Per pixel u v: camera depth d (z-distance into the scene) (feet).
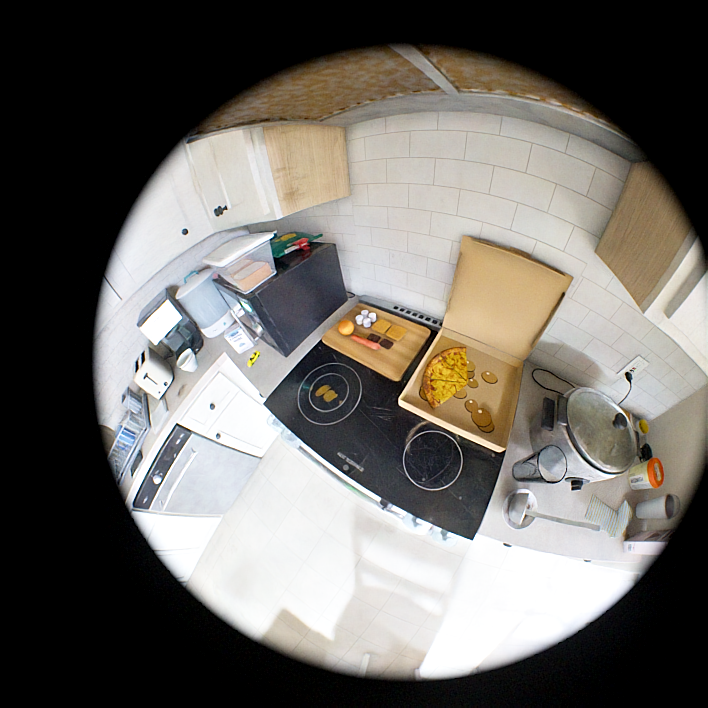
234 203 1.063
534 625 1.298
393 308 2.546
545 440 1.292
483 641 1.287
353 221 1.873
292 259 1.754
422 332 2.302
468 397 1.851
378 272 2.327
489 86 0.309
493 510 1.222
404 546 2.951
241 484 2.989
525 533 1.063
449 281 1.953
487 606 1.923
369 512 3.383
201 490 1.951
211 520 2.102
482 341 2.109
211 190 0.998
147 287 1.337
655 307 0.391
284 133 0.658
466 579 2.422
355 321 2.405
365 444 1.570
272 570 2.186
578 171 0.622
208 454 2.137
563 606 1.423
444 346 2.242
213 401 2.172
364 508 3.429
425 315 2.473
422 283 2.146
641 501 0.907
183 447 1.652
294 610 1.644
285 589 1.955
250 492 3.250
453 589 2.293
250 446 3.135
